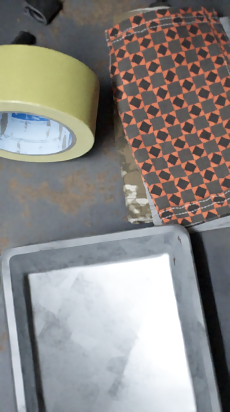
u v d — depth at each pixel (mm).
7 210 772
